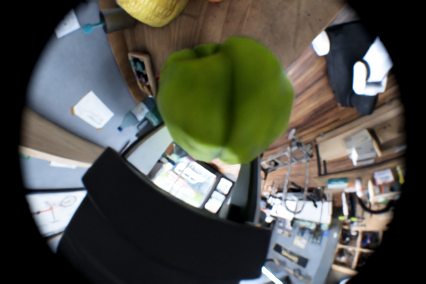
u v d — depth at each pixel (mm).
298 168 1320
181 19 81
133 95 386
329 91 367
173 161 277
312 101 547
